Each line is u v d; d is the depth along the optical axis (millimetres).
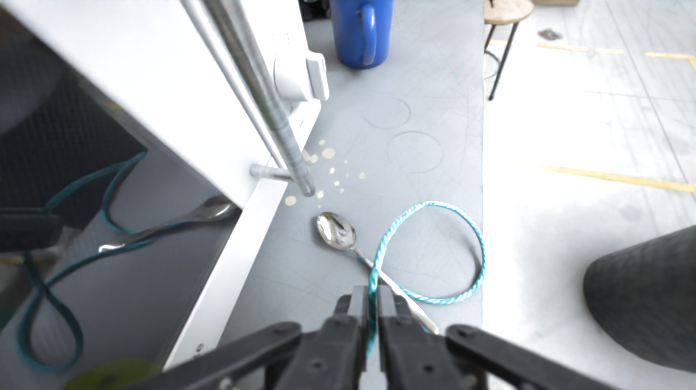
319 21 414
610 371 879
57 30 70
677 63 1645
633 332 825
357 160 271
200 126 125
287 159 142
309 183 172
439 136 283
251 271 218
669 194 1195
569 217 1162
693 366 726
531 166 1306
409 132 288
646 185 1223
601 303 918
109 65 83
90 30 76
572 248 1092
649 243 839
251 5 143
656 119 1423
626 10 1972
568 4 2035
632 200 1189
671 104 1473
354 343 70
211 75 125
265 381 74
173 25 101
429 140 281
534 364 60
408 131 288
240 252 183
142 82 94
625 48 1744
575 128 1417
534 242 1112
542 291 1014
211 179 140
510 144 1382
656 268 745
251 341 72
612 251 1078
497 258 1085
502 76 1659
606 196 1205
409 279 209
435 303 196
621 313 845
